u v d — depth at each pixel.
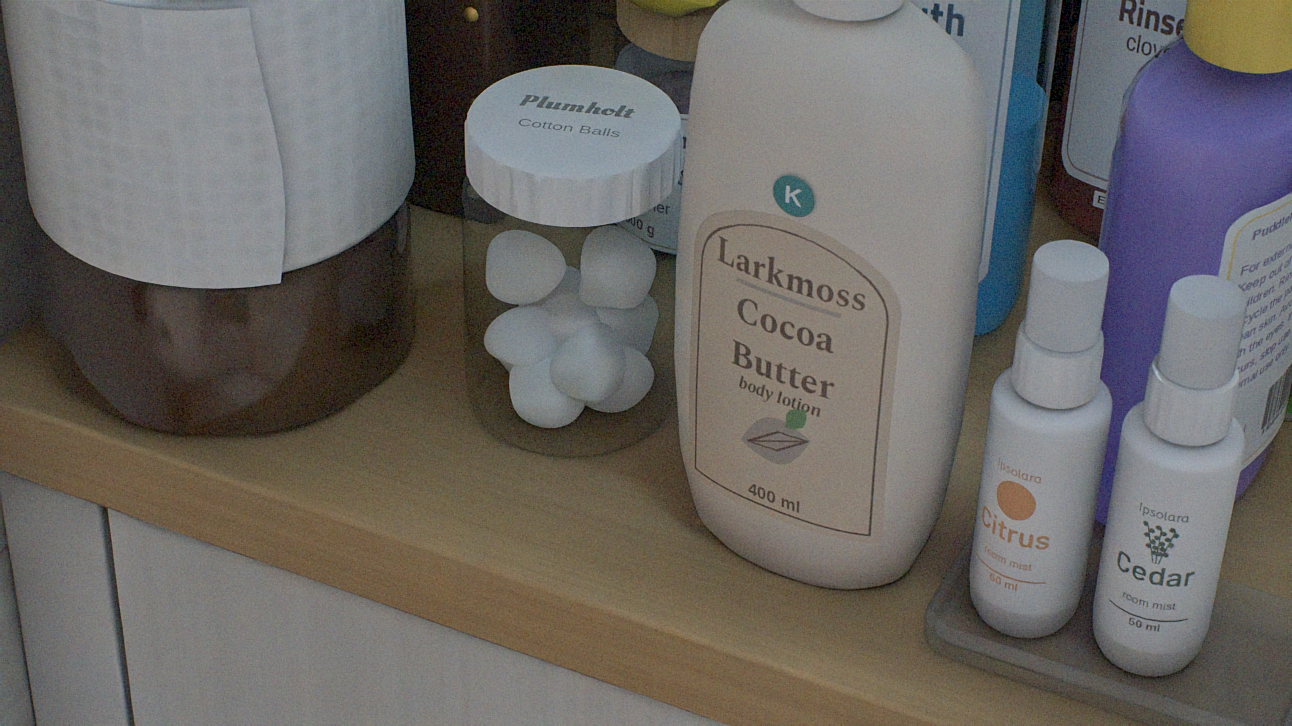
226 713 0.954
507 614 0.838
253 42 0.786
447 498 0.856
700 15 0.901
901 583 0.829
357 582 0.861
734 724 0.821
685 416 0.822
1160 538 0.758
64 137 0.819
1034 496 0.769
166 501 0.881
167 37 0.782
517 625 0.839
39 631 0.976
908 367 0.764
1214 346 0.725
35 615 0.972
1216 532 0.761
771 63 0.729
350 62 0.815
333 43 0.806
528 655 0.845
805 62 0.724
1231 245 0.772
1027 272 0.962
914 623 0.815
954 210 0.737
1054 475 0.764
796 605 0.820
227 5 0.780
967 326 0.767
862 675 0.797
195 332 0.848
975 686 0.794
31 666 0.990
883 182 0.730
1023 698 0.790
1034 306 0.744
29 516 0.942
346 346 0.874
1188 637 0.783
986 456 0.779
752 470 0.808
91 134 0.811
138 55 0.787
